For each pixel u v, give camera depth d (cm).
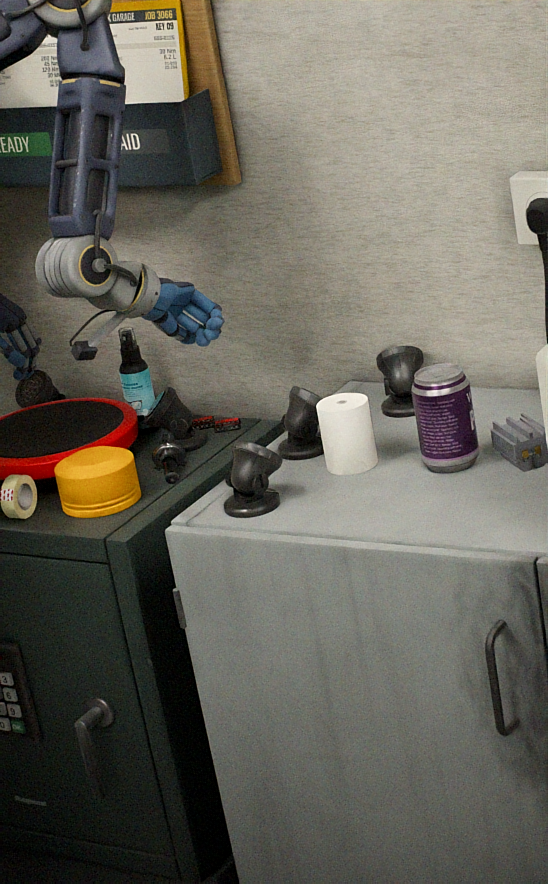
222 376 297.7
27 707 282.4
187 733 276.8
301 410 264.1
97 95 251.1
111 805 283.2
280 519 248.5
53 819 289.7
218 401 299.6
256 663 252.0
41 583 274.1
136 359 294.7
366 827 253.4
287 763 255.6
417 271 277.0
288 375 292.4
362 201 277.1
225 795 262.3
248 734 256.8
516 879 245.7
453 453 252.1
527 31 257.7
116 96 252.7
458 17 261.3
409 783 247.8
